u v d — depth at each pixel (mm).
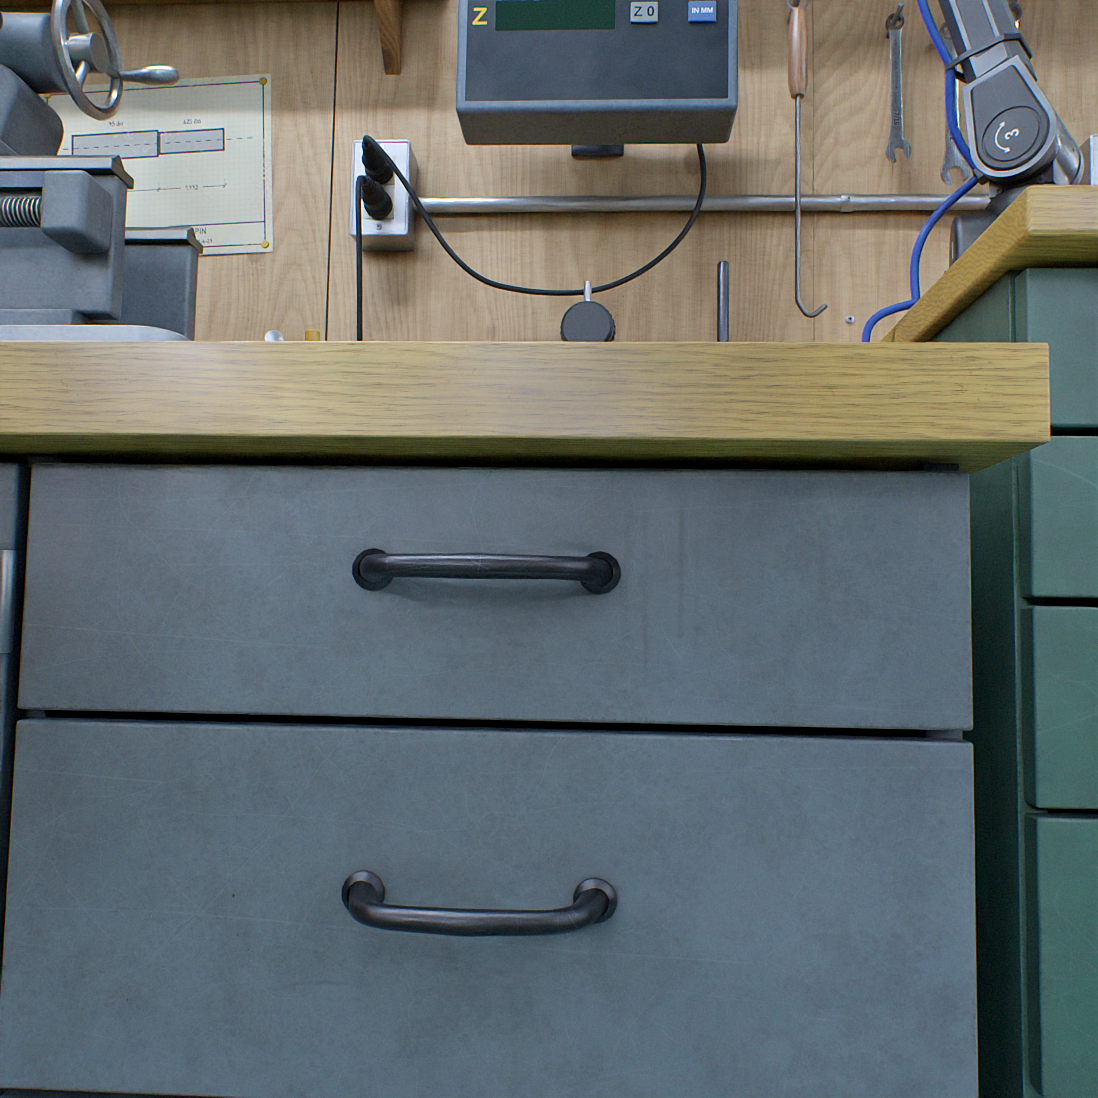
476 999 452
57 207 614
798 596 458
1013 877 561
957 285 637
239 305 1116
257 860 462
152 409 445
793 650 457
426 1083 450
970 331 639
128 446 473
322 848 461
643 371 435
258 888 461
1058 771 538
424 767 461
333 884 459
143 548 476
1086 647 542
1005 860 573
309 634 469
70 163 648
